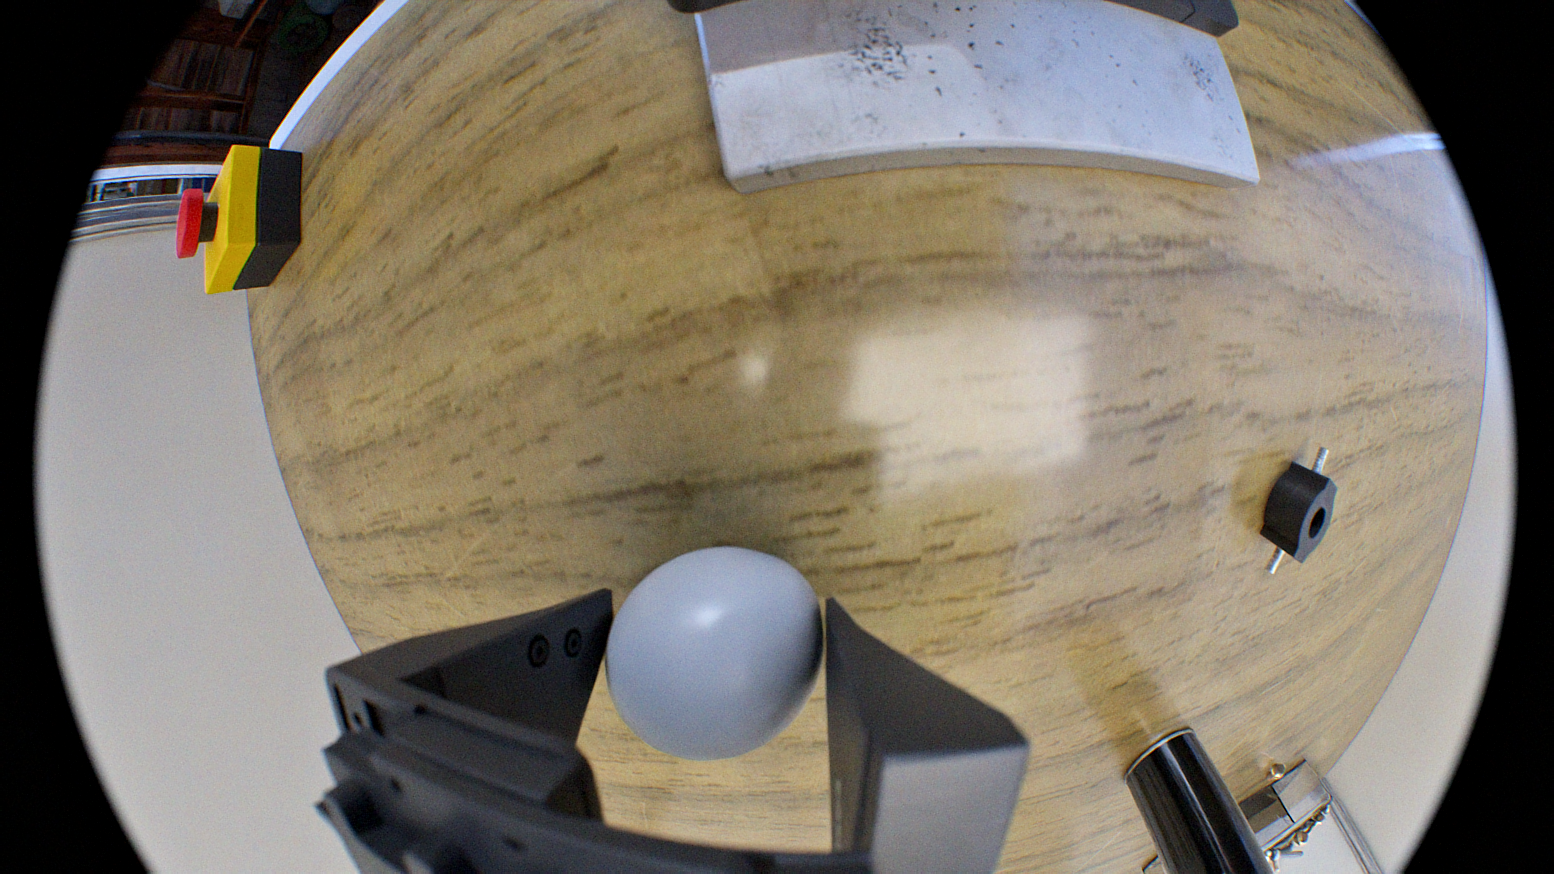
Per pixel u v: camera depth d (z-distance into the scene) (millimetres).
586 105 103
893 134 85
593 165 110
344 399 155
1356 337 73
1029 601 140
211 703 90
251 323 153
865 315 117
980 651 150
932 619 147
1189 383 105
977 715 50
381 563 189
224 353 134
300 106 98
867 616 150
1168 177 84
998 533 133
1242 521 115
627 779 215
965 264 108
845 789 62
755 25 77
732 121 88
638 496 146
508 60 96
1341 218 57
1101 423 116
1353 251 60
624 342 129
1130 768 167
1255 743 159
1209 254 89
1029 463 124
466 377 140
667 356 129
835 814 72
